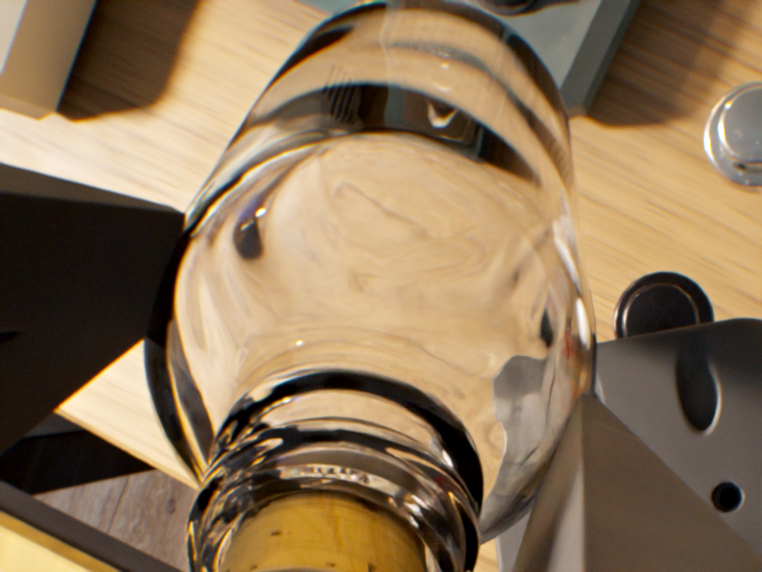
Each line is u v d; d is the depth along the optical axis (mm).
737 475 148
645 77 329
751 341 147
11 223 68
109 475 631
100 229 77
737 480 149
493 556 365
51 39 340
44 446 553
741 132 246
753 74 322
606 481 62
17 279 72
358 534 68
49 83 350
